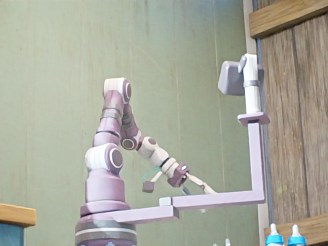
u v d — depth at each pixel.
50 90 2.577
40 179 2.477
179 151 2.883
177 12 3.037
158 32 2.950
